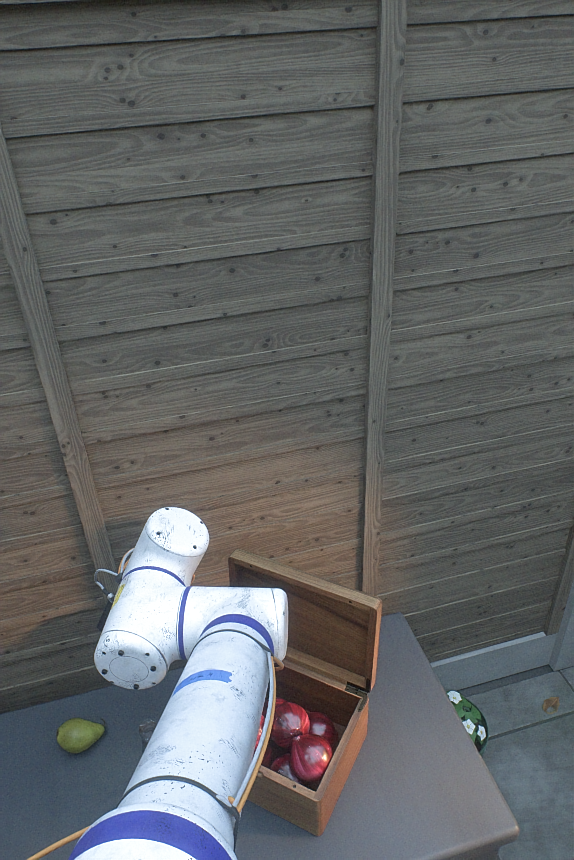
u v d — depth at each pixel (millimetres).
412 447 1447
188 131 989
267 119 1010
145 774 528
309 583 1178
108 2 877
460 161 1124
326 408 1330
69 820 1188
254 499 1404
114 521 1331
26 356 1105
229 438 1305
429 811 1175
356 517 1517
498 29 1031
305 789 1096
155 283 1098
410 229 1166
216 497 1369
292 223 1108
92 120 943
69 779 1250
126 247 1055
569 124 1147
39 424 1176
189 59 940
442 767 1240
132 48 914
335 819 1171
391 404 1369
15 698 1532
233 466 1343
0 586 1341
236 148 1021
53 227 1010
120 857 414
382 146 1060
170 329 1149
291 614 1271
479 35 1028
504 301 1308
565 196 1221
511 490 1611
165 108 960
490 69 1061
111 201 1007
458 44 1027
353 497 1479
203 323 1160
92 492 1263
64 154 961
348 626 1211
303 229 1119
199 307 1137
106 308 1098
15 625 1407
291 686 1323
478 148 1126
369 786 1216
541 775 1780
